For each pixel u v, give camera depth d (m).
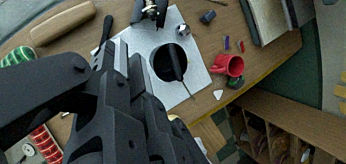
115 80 0.061
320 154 0.958
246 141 1.922
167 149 0.057
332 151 0.584
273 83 1.287
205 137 0.901
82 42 0.493
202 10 0.595
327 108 0.812
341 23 0.534
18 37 0.413
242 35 0.669
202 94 0.661
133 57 0.106
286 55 0.786
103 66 0.069
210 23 0.614
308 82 0.915
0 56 0.397
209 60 0.642
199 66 0.632
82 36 0.489
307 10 0.481
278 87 1.246
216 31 0.628
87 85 0.054
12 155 0.570
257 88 1.516
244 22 0.661
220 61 0.603
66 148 0.051
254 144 1.567
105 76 0.059
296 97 1.081
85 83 0.050
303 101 1.021
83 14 0.438
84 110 0.059
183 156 0.058
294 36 0.787
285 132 1.221
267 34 0.619
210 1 0.597
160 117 0.074
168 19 0.564
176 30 0.547
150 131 0.066
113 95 0.055
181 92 0.630
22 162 0.594
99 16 0.494
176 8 0.564
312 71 0.849
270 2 0.598
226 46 0.642
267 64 0.747
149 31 0.552
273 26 0.624
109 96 0.053
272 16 0.613
